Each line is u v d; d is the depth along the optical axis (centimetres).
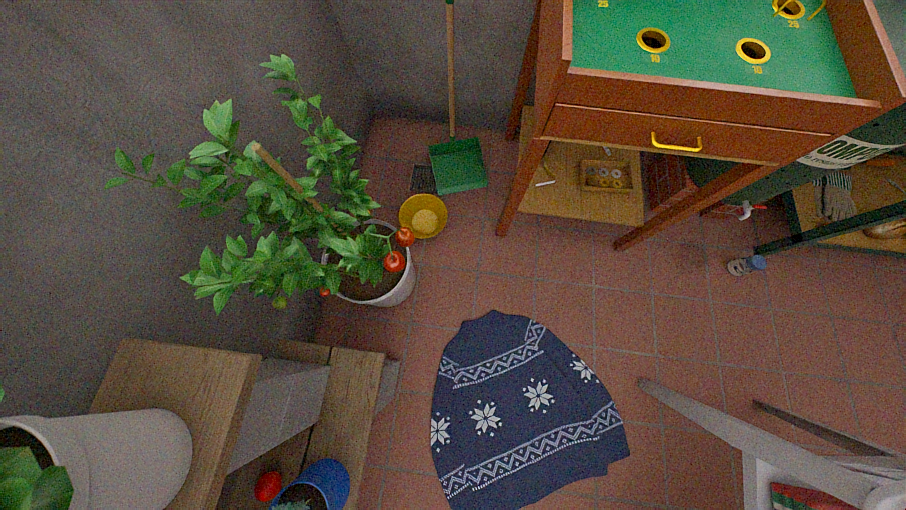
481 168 147.9
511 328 124.1
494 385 117.4
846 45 58.6
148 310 56.5
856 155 81.9
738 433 77.6
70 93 42.4
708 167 111.7
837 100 52.4
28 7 37.6
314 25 97.6
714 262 135.7
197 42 59.8
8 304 38.9
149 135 53.1
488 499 104.8
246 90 73.4
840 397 119.3
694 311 128.7
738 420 82.2
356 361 82.0
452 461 109.3
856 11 57.7
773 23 61.5
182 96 58.1
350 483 73.4
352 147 66.6
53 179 41.7
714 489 109.1
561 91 57.2
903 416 117.7
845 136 77.9
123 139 49.3
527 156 77.9
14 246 38.8
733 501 108.1
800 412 117.4
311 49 97.6
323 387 78.2
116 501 29.8
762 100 53.7
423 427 113.4
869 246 119.8
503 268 133.0
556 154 124.0
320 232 66.6
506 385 117.2
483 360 120.1
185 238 62.2
